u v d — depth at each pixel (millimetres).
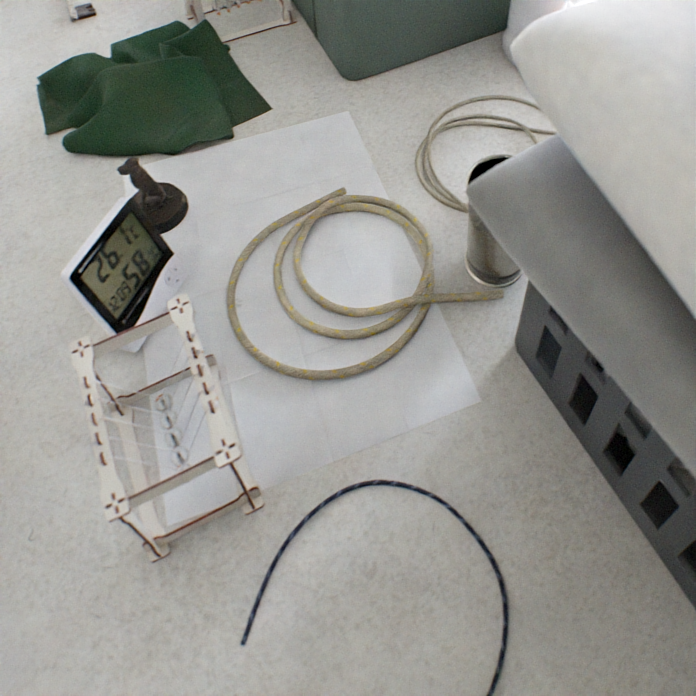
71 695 442
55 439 573
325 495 546
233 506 532
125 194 763
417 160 793
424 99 874
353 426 584
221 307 664
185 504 540
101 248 585
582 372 524
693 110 318
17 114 856
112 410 587
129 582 498
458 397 602
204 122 830
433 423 586
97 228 595
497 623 484
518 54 408
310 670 462
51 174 784
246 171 787
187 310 541
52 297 671
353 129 836
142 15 1000
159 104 836
